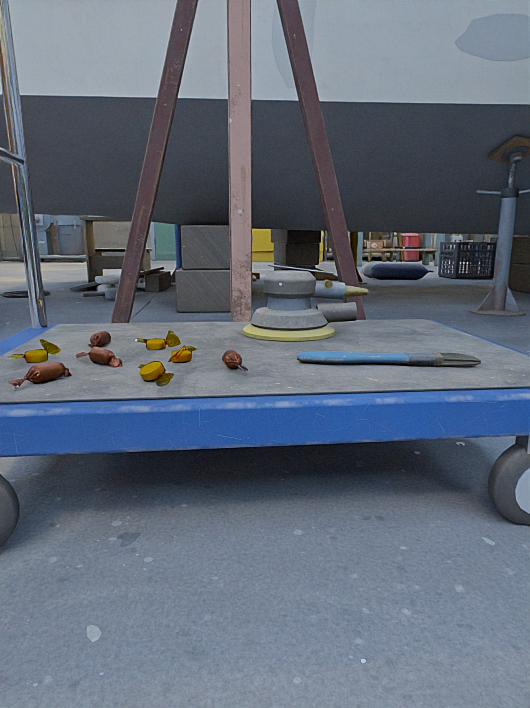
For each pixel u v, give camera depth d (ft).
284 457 2.408
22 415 1.433
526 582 1.529
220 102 5.681
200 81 5.545
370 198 8.131
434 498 2.028
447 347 2.252
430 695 1.147
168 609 1.413
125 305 3.931
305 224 9.086
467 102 5.836
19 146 2.538
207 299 7.207
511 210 6.908
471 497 2.036
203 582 1.525
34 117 5.884
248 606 1.425
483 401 1.581
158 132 3.678
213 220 8.846
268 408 1.508
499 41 5.605
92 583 1.519
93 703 1.125
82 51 5.395
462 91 5.783
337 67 5.588
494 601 1.448
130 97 5.565
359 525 1.833
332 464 2.334
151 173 3.735
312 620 1.373
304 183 7.588
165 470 2.268
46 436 1.453
